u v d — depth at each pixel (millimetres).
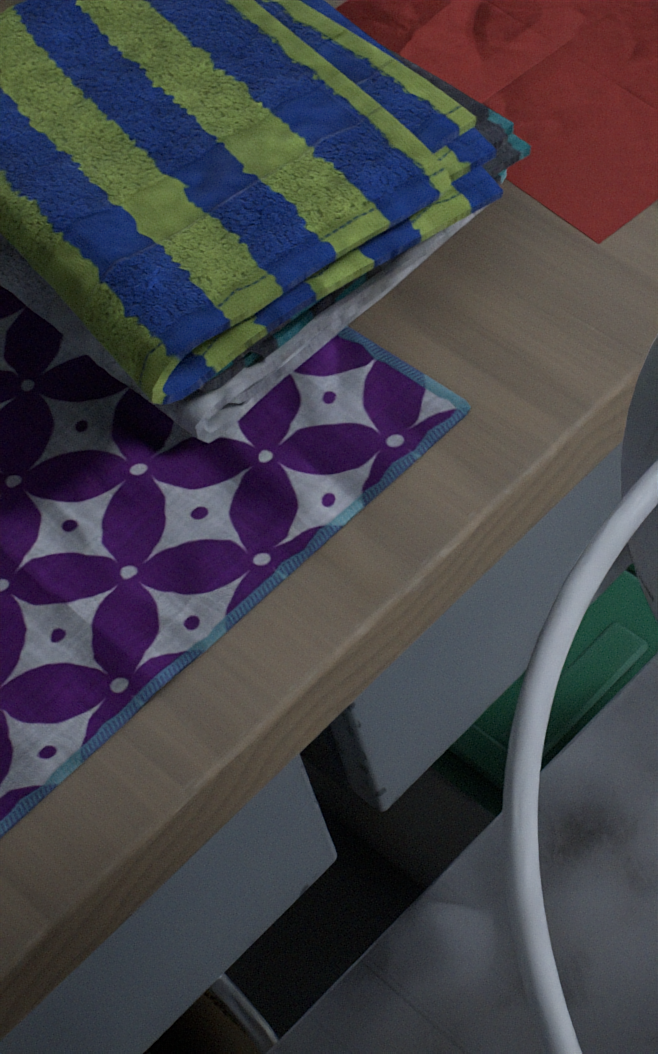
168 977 760
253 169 713
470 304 748
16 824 637
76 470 721
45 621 681
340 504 697
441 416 716
